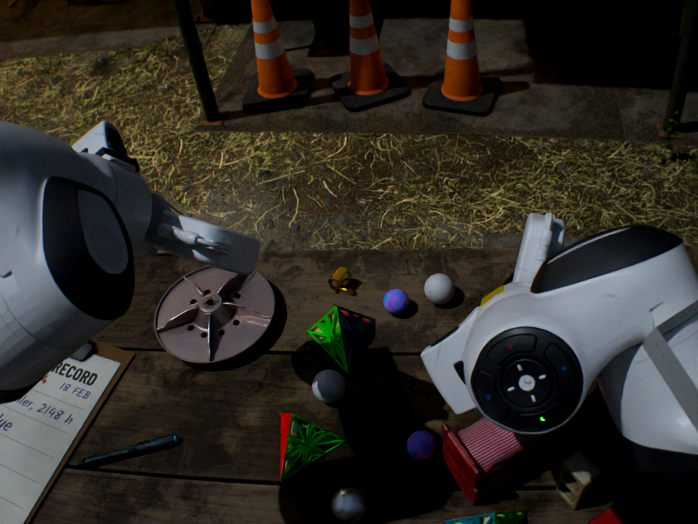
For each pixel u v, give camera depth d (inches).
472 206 88.90
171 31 131.26
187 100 113.34
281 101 107.81
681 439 16.32
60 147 19.85
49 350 18.45
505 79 107.36
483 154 95.69
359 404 34.51
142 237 23.03
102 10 143.35
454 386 22.62
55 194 18.21
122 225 19.72
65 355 19.19
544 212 86.83
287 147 101.23
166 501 31.77
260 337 36.89
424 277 39.73
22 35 141.27
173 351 36.96
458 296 38.52
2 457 33.84
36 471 33.14
